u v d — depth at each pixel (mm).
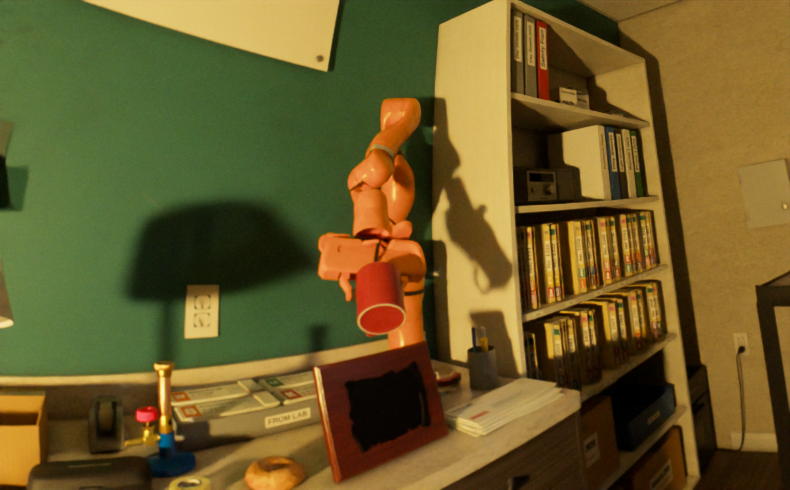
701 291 2011
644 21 2739
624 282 1455
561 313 1282
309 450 481
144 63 704
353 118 1148
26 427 203
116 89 638
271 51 973
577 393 788
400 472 463
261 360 685
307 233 916
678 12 2640
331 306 889
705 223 2131
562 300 1198
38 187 454
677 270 2109
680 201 2237
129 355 481
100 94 606
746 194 2009
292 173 940
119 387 431
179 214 677
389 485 426
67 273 448
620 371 1253
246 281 745
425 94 1407
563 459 690
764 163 2020
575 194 1626
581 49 1898
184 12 798
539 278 1202
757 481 1340
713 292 1982
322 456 471
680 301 2040
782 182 1947
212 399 508
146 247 594
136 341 504
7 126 432
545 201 1367
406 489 427
